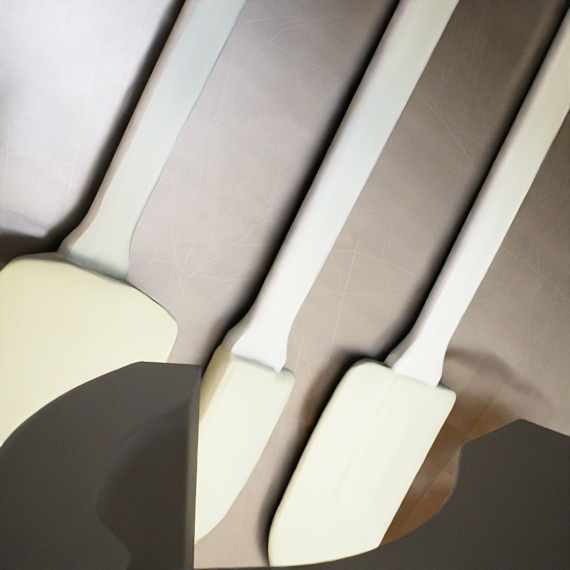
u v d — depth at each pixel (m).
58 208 0.369
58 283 0.358
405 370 0.436
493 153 0.433
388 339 0.440
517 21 0.419
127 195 0.366
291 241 0.398
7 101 0.350
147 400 0.214
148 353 0.378
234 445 0.408
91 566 0.163
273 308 0.402
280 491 0.441
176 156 0.380
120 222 0.368
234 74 0.379
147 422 0.203
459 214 0.435
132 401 0.213
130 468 0.200
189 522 0.235
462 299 0.437
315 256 0.403
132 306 0.371
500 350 0.465
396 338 0.441
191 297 0.399
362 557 0.169
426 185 0.425
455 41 0.411
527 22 0.421
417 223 0.429
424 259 0.435
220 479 0.410
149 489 0.208
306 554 0.446
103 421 0.201
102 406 0.209
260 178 0.396
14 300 0.353
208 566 0.439
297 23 0.383
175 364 0.238
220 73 0.377
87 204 0.372
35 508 0.174
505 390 0.474
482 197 0.430
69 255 0.363
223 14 0.361
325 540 0.447
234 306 0.407
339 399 0.430
